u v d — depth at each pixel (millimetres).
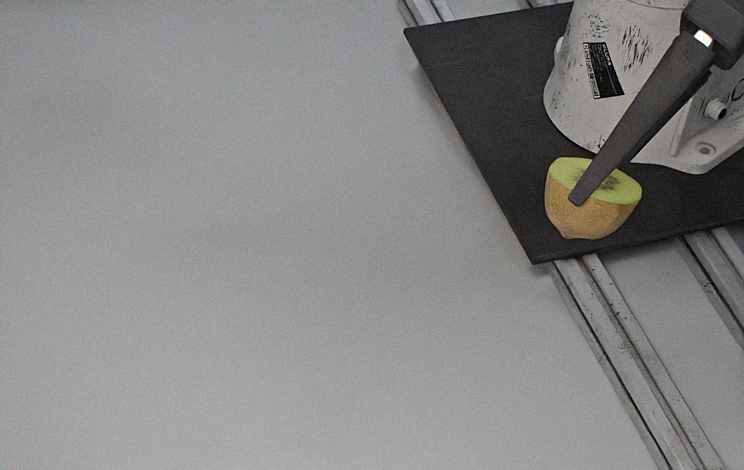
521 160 1331
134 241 1292
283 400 1187
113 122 1391
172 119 1398
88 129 1383
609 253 1313
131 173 1347
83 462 1138
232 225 1311
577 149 1344
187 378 1197
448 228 1323
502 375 1216
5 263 1268
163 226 1306
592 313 1224
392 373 1211
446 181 1362
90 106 1404
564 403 1200
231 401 1184
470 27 1452
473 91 1389
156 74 1439
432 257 1299
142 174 1347
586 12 1300
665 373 1186
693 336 1255
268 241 1301
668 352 1242
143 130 1386
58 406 1171
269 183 1348
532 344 1240
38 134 1375
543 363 1227
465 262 1297
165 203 1325
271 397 1189
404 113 1421
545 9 1477
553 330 1251
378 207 1336
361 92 1437
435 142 1396
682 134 1317
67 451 1144
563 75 1350
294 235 1307
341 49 1478
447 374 1214
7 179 1334
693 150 1337
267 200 1334
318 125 1403
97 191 1330
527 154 1337
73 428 1158
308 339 1230
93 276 1263
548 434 1179
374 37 1493
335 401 1189
